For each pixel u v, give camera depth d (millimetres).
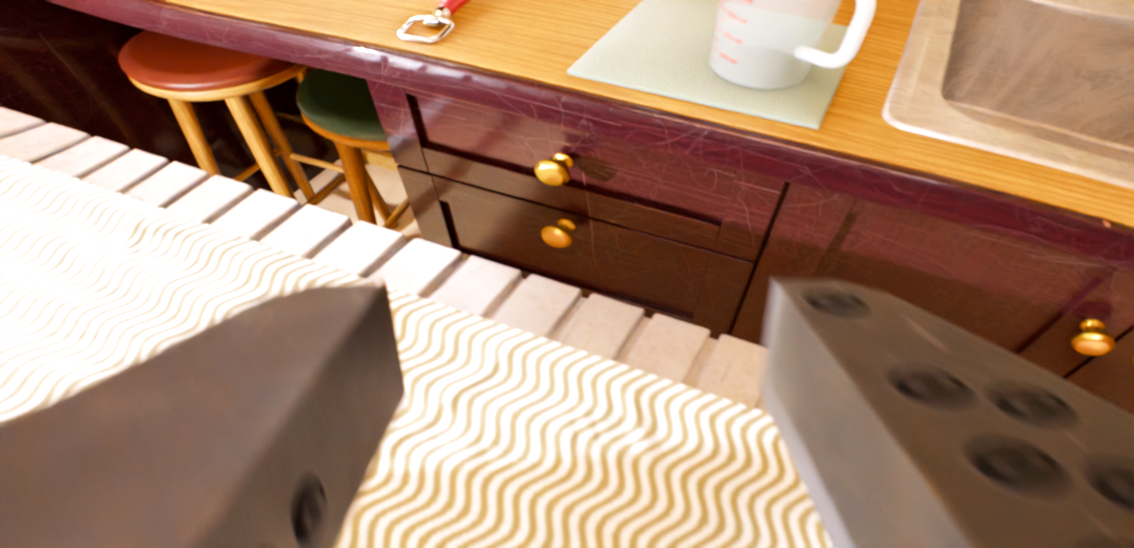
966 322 639
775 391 101
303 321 83
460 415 419
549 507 381
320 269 499
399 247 532
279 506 61
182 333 450
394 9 593
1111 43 708
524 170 681
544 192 689
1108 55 718
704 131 491
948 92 822
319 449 71
